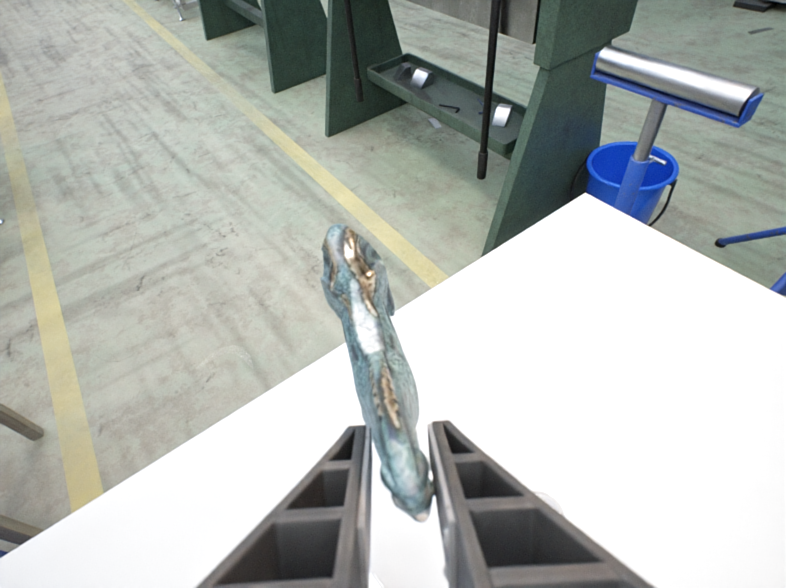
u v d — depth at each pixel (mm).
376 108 2375
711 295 537
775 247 1529
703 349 492
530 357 507
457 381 497
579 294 559
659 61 888
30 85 3166
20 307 1719
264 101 2662
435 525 405
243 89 2799
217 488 447
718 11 2791
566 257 601
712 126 2021
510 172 1418
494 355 514
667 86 877
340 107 2252
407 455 70
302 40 2625
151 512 439
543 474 424
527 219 1596
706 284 549
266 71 2943
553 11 1102
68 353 1546
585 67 1287
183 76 3022
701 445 427
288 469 452
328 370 524
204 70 3055
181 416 1340
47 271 1842
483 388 488
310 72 2760
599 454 431
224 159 2278
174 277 1742
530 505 68
